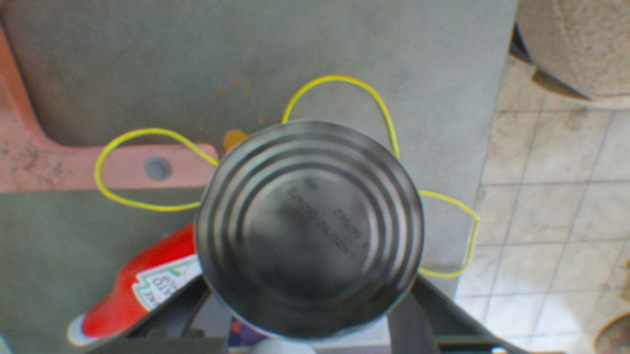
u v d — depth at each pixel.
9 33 0.200
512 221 1.332
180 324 0.102
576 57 0.686
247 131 0.235
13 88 0.203
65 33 0.202
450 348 0.086
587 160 1.235
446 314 0.099
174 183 0.232
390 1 0.206
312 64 0.219
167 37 0.207
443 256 0.294
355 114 0.235
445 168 0.257
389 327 0.113
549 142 1.194
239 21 0.205
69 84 0.215
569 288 1.512
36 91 0.215
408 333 0.090
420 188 0.263
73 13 0.198
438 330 0.105
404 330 0.094
